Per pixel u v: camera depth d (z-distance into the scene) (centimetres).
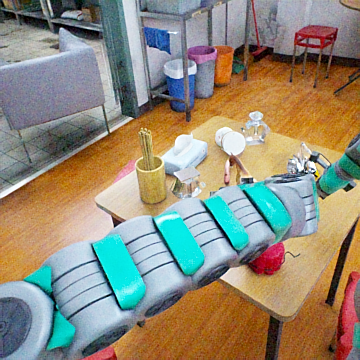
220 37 399.1
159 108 340.4
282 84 364.3
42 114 263.5
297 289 88.9
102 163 272.7
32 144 301.4
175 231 44.7
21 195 247.8
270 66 404.3
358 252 191.1
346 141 274.7
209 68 333.2
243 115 318.6
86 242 43.0
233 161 110.1
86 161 276.2
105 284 40.5
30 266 197.7
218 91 361.8
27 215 231.0
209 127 154.8
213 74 342.0
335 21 374.8
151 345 158.0
